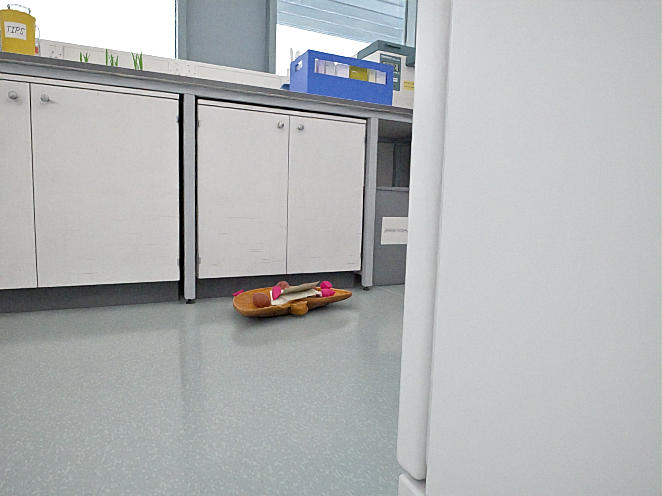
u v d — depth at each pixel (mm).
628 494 290
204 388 992
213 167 1771
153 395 947
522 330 369
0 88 1414
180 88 1661
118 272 1637
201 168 1750
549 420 346
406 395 524
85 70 1502
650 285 277
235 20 2809
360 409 914
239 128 1800
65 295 1622
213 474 682
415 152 498
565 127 328
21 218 1481
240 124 1800
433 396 478
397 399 966
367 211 2097
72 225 1553
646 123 276
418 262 497
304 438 796
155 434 791
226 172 1796
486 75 398
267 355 1215
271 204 1898
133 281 1664
